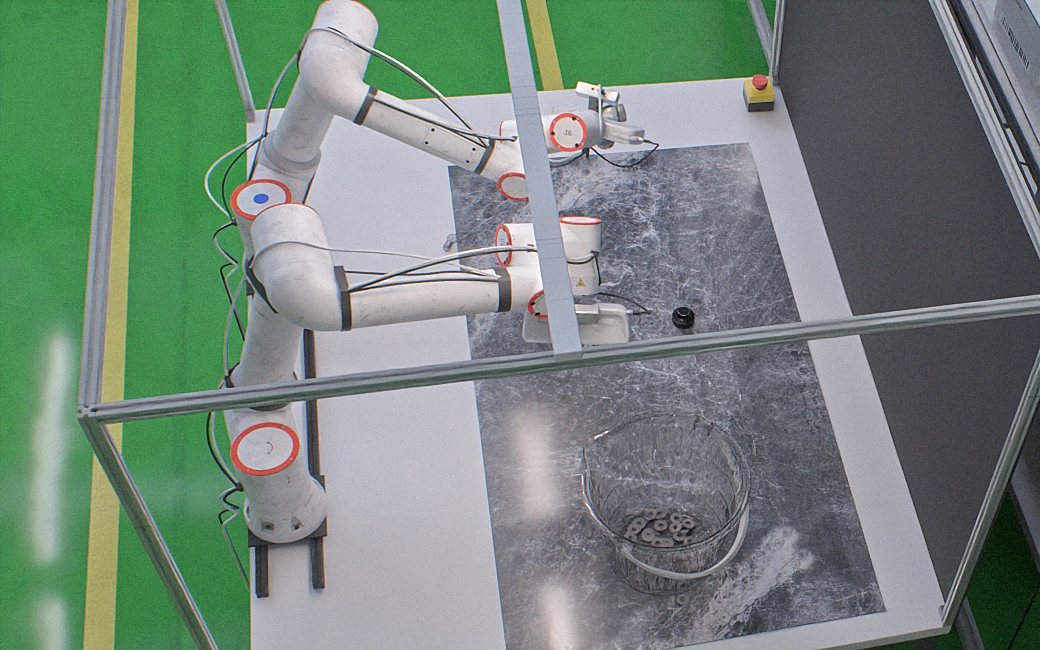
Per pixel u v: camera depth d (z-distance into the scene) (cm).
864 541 292.8
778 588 283.1
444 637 266.6
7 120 429.2
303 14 476.7
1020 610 378.5
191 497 362.3
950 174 251.8
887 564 290.6
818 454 304.2
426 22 483.3
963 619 353.0
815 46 332.5
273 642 261.1
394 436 291.6
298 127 291.1
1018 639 373.1
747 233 340.1
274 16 474.0
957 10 292.8
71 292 394.9
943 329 266.4
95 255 184.2
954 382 264.0
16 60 444.6
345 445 288.6
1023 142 268.6
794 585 284.1
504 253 258.4
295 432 266.1
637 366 311.2
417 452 290.1
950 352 264.1
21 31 452.5
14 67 442.7
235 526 359.3
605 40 491.4
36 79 441.1
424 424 294.4
